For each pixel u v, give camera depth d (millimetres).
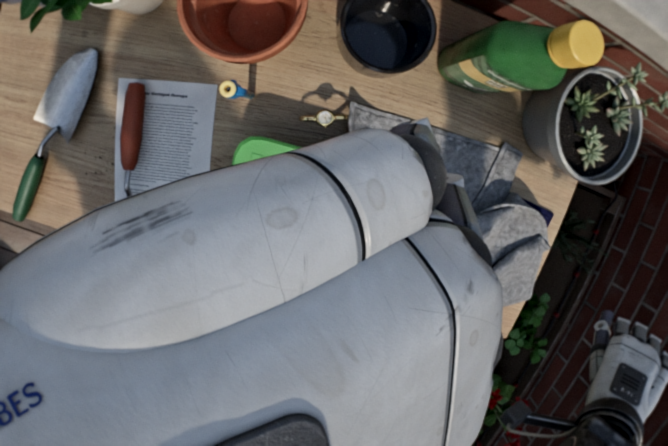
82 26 423
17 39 415
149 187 500
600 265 1046
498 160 511
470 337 53
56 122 458
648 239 878
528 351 1153
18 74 432
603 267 1031
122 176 492
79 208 501
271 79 469
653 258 845
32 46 422
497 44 312
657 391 266
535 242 542
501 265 536
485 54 331
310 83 474
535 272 570
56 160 477
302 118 450
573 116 414
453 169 512
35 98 446
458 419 58
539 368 1139
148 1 391
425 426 51
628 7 268
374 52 459
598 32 236
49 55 430
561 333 1100
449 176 105
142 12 417
